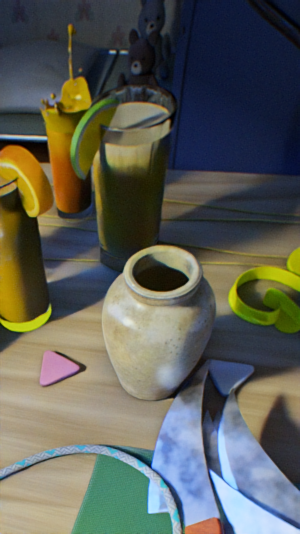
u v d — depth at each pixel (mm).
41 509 401
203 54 896
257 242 538
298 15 676
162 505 382
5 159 375
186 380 452
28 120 1666
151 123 426
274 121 751
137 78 1520
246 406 430
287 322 471
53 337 502
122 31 1848
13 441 440
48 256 569
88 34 1886
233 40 806
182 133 1052
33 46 1689
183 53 951
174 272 392
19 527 395
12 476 421
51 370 471
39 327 512
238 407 393
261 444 409
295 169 732
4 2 1890
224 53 835
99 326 502
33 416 452
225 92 856
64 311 519
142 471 399
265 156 793
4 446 438
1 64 1668
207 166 987
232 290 500
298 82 688
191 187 604
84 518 391
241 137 844
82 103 514
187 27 919
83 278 543
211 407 434
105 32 1865
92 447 417
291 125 717
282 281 500
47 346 496
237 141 859
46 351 485
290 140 727
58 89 1591
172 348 356
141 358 369
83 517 392
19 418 453
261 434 414
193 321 349
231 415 393
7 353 498
